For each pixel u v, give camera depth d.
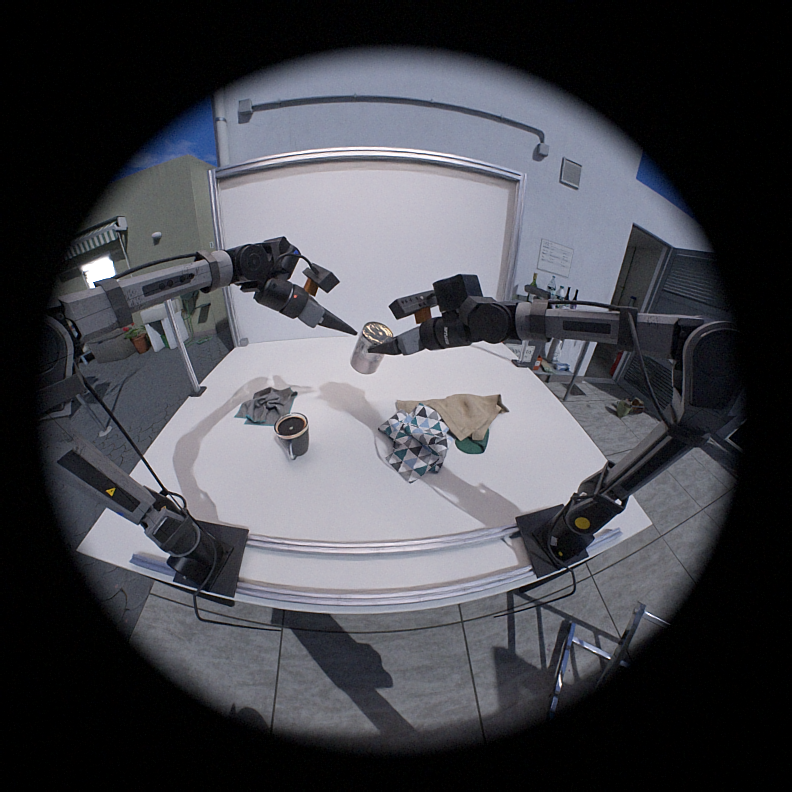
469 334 0.372
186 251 2.640
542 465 0.544
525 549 0.369
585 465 0.531
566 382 2.481
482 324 0.316
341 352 1.033
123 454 1.282
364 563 0.364
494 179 0.734
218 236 0.756
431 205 0.825
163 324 2.877
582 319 0.210
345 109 0.901
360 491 0.493
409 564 0.364
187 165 1.836
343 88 0.804
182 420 0.631
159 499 0.237
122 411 1.734
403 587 0.328
